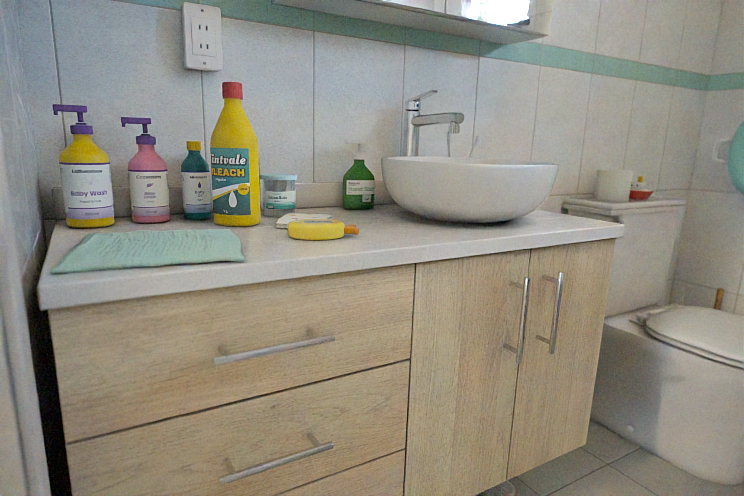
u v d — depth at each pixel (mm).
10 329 424
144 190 866
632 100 1720
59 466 732
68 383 557
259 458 710
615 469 1471
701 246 2027
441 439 903
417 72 1240
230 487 695
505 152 1457
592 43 1552
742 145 1826
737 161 1844
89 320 555
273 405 703
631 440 1606
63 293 525
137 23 906
